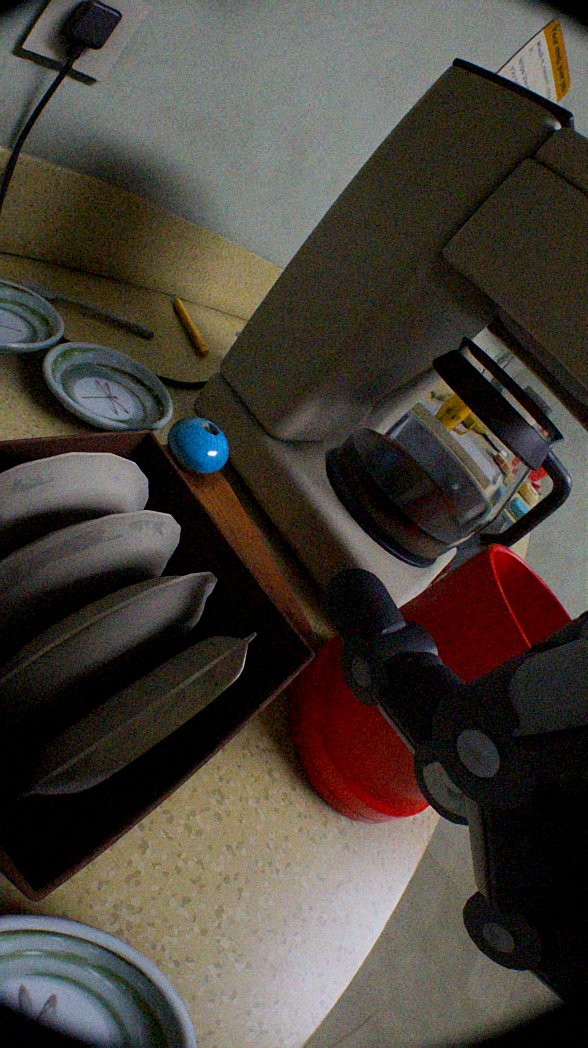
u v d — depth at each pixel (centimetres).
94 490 12.3
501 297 19.2
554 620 20.2
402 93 41.6
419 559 31.4
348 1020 65.1
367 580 11.3
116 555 11.3
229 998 10.0
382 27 31.4
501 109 16.5
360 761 17.8
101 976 8.1
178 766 10.8
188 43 26.0
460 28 33.8
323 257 24.8
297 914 13.9
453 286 25.1
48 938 7.9
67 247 36.7
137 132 32.0
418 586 29.3
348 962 13.1
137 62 25.6
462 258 19.9
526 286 18.3
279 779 18.3
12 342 22.9
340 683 19.9
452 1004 77.6
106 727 8.3
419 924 97.1
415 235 21.2
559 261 17.1
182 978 9.9
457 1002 78.6
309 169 46.9
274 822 16.6
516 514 96.3
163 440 30.1
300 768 19.3
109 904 10.7
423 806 19.1
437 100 18.4
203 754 10.1
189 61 27.8
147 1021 7.4
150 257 44.0
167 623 11.0
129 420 27.6
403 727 8.9
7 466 13.1
